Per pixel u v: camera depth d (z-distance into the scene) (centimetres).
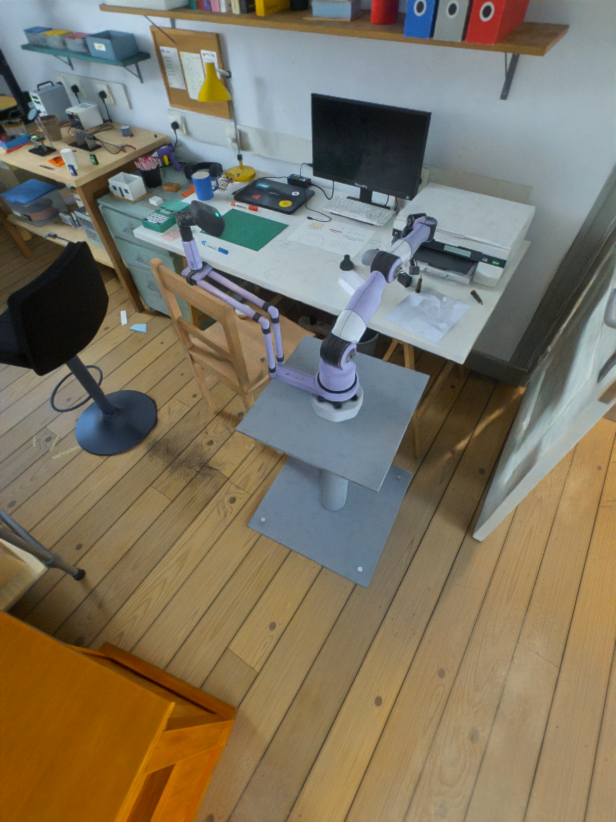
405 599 146.4
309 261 149.1
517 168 140.3
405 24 107.2
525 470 118.8
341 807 114.4
